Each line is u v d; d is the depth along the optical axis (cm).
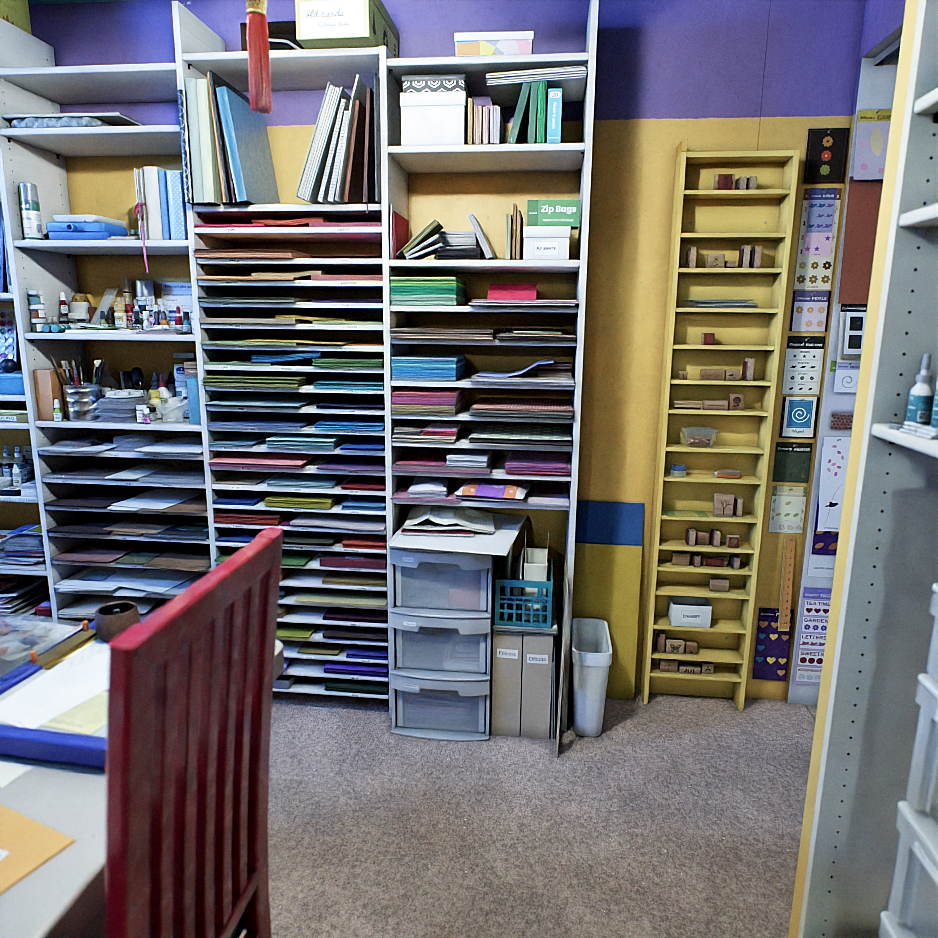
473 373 237.7
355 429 215.7
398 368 210.5
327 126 194.8
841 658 120.8
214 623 75.6
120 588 240.4
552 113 192.1
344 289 232.3
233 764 87.2
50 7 228.6
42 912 68.9
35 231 218.0
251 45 102.5
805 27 205.7
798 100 209.8
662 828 185.5
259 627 91.1
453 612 216.6
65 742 90.8
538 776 206.1
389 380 211.6
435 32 217.2
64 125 208.1
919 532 114.9
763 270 212.1
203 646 76.2
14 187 216.2
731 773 208.4
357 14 185.8
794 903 138.3
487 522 228.3
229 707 83.4
